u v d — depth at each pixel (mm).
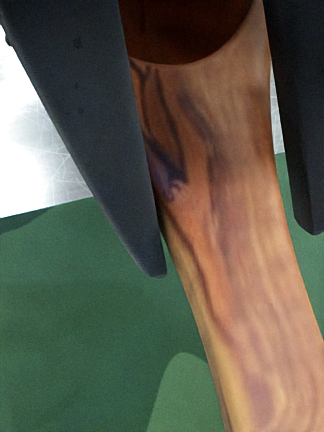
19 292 414
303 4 227
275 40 238
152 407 399
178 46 282
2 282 415
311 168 242
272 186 239
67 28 217
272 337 218
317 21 228
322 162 241
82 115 224
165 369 404
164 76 250
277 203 237
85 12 216
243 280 225
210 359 225
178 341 407
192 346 407
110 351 406
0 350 406
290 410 211
